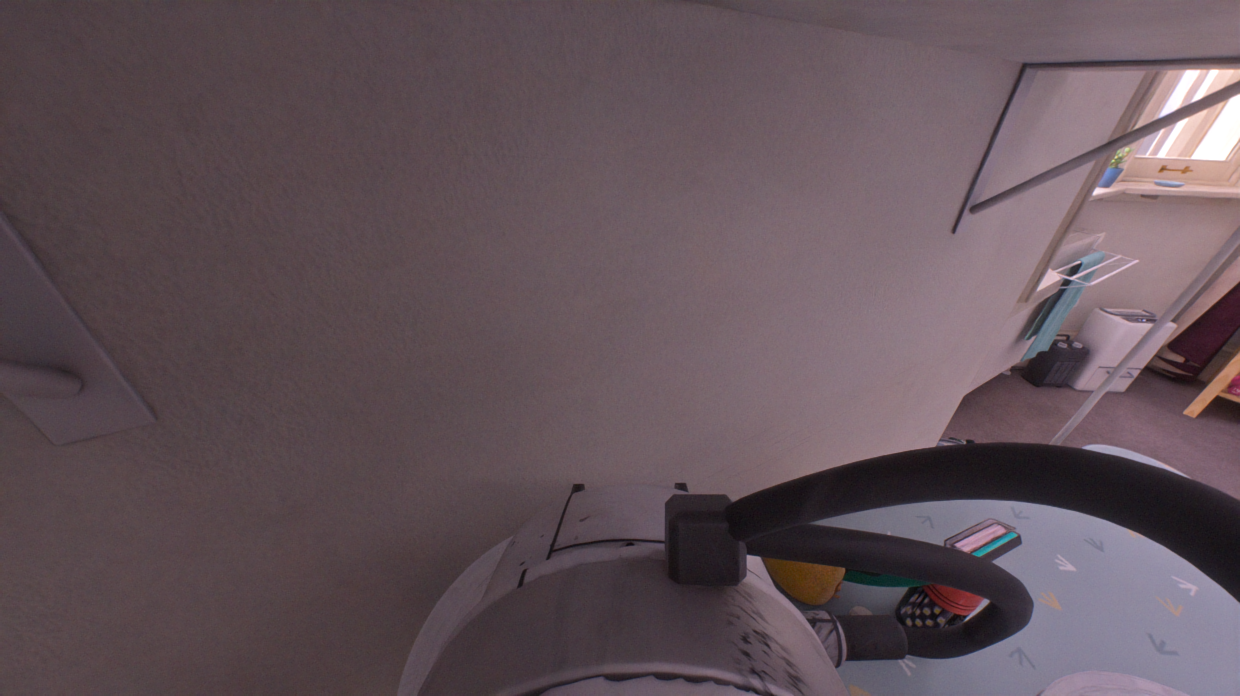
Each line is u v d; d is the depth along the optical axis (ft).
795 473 1.471
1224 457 5.486
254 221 0.413
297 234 0.436
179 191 0.377
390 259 0.492
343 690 0.784
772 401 1.141
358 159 0.433
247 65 0.364
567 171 0.554
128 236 0.374
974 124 1.029
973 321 1.728
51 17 0.304
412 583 0.750
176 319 0.416
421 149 0.458
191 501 0.500
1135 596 0.985
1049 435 5.728
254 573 0.583
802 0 0.493
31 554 0.442
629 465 0.930
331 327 0.492
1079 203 1.716
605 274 0.661
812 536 0.206
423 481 0.661
